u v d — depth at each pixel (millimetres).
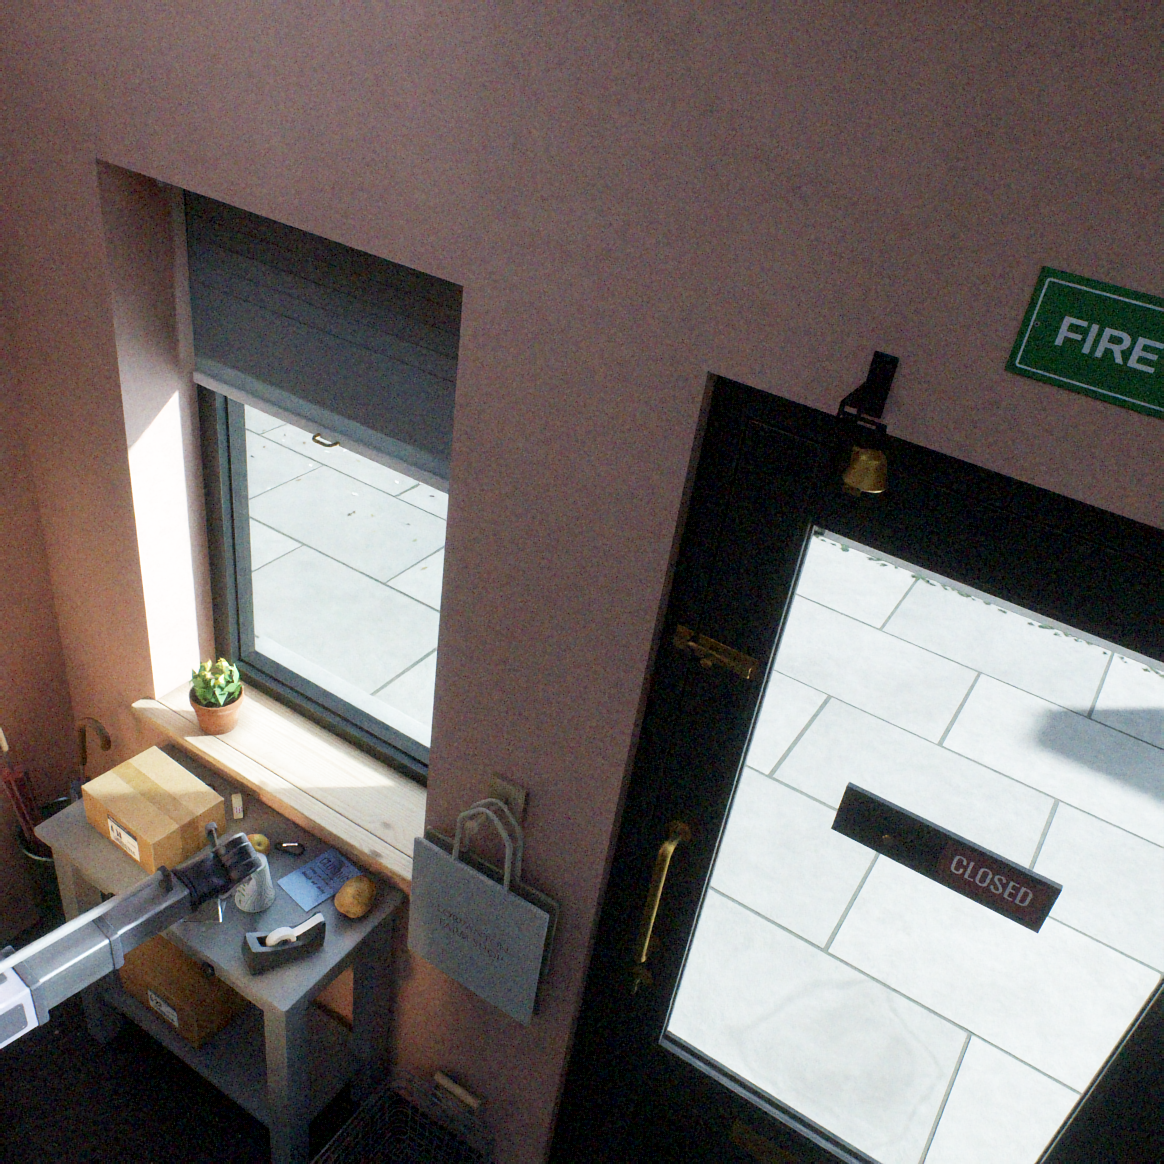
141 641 2485
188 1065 2725
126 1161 2514
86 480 2326
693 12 1237
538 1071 2345
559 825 1964
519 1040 2334
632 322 1448
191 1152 2550
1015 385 1219
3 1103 2588
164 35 1680
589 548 1653
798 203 1264
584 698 1794
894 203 1207
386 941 2370
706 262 1356
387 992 2487
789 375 1360
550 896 2065
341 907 2219
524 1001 2117
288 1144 2364
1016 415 1232
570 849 1975
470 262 1549
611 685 1748
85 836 2340
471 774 2039
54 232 2029
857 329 1289
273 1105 2318
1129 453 1185
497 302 1553
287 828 2432
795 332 1332
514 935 2042
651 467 1530
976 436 1266
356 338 1950
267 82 1610
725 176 1297
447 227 1545
